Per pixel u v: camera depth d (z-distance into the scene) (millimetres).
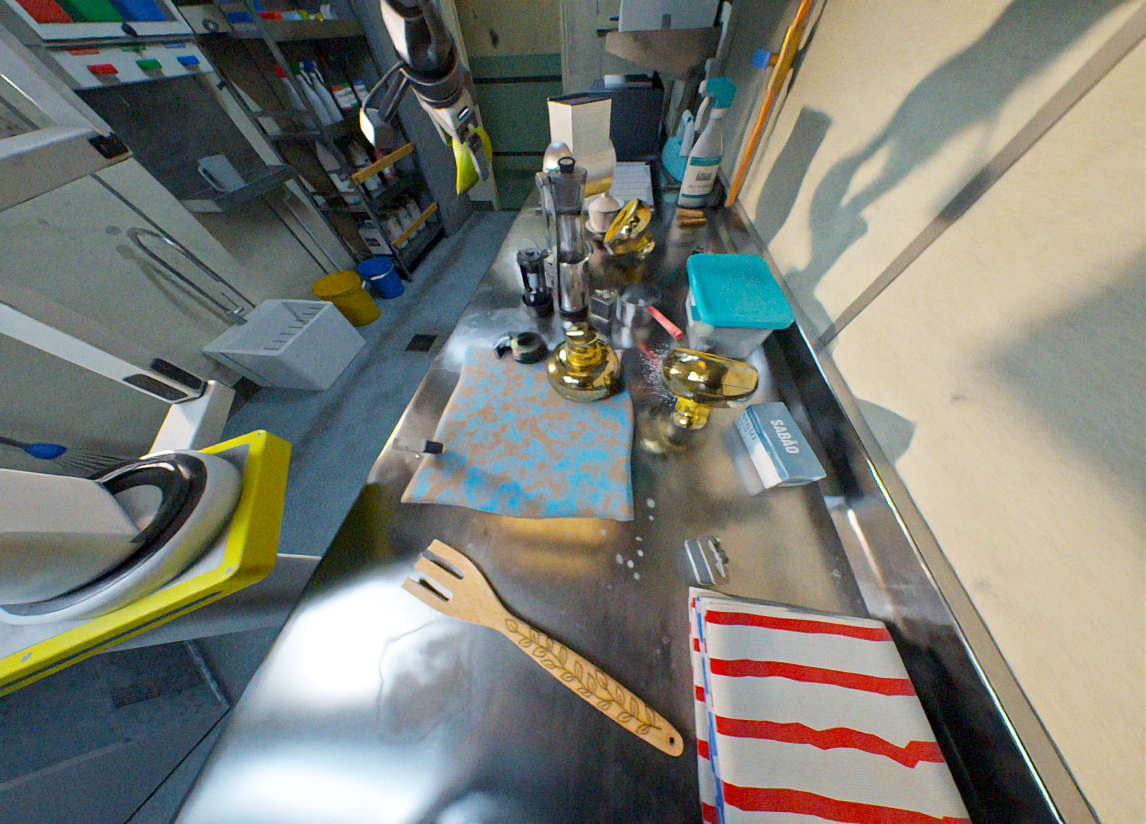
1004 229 216
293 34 1376
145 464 237
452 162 2685
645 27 982
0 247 945
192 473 232
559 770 212
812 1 468
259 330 1565
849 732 191
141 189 1215
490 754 217
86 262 1102
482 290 594
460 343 498
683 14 951
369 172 1831
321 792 209
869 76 348
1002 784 179
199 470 232
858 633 218
